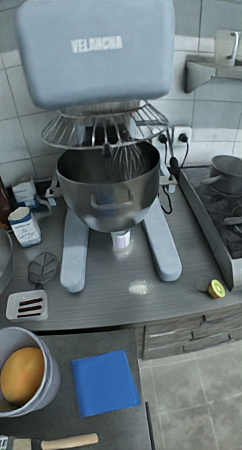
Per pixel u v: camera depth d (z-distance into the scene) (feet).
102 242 2.688
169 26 0.805
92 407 1.437
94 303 2.126
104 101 1.090
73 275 2.135
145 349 3.188
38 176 3.289
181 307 2.052
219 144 3.234
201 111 2.822
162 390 3.786
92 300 2.150
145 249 2.583
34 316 1.993
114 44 0.837
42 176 3.301
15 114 2.538
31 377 1.506
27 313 2.049
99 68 0.914
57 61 0.861
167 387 3.820
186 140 2.853
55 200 1.985
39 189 3.384
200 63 2.112
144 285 2.247
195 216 2.943
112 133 2.131
